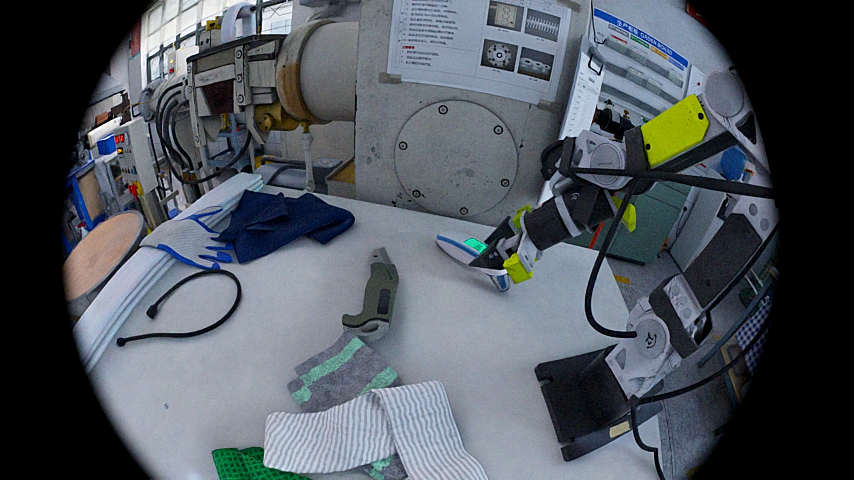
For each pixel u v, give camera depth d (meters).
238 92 0.595
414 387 0.228
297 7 1.453
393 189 0.589
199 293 0.312
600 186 0.251
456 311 0.355
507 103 0.435
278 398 0.228
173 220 0.376
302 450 0.185
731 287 0.131
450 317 0.346
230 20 0.465
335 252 0.424
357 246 0.442
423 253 0.445
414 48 0.406
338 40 0.535
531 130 0.453
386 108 0.486
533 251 0.317
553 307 0.373
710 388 0.769
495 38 0.369
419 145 0.513
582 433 0.209
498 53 0.384
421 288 0.382
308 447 0.190
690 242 1.617
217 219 0.443
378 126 0.511
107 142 0.807
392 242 0.460
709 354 0.855
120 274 0.251
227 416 0.194
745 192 0.078
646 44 1.087
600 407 0.217
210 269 0.345
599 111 0.598
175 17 1.388
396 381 0.245
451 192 0.559
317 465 0.178
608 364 0.220
